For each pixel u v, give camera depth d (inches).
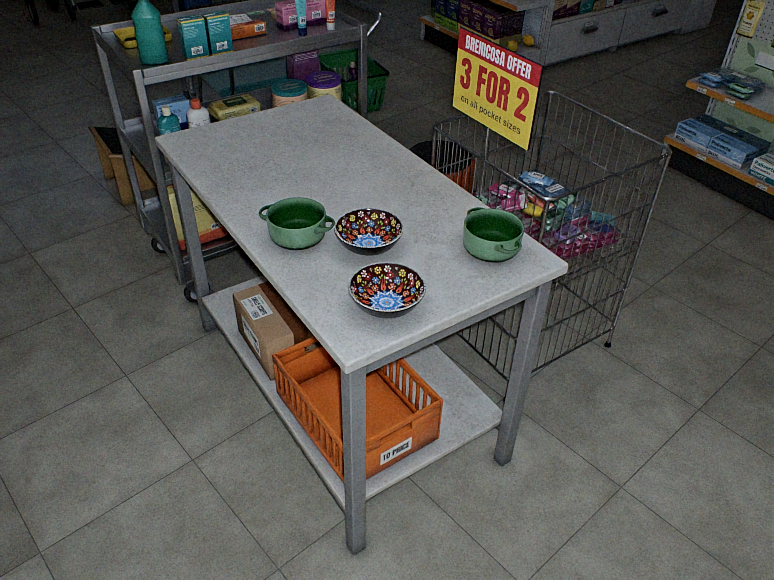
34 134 141.09
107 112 149.77
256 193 68.90
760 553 71.60
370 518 73.86
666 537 72.81
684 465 80.08
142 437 81.64
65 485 76.28
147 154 90.70
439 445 73.42
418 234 63.86
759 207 122.41
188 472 77.94
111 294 102.00
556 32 167.48
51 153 135.01
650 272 108.87
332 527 72.93
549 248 79.37
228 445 80.98
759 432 84.12
